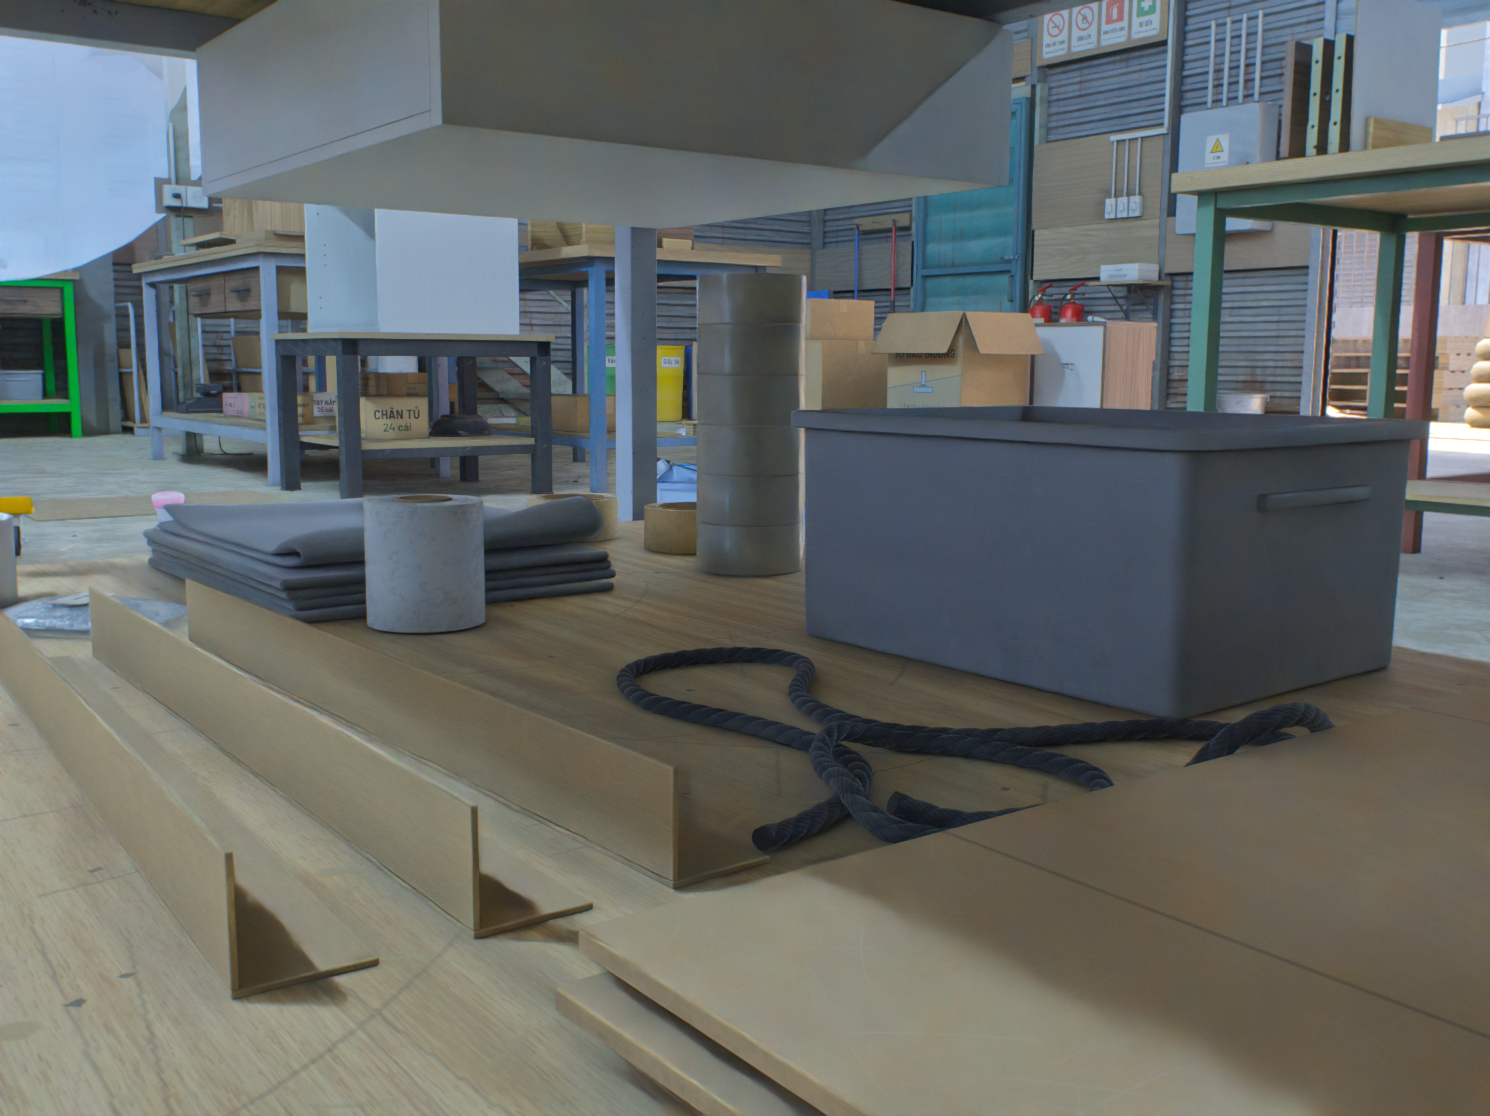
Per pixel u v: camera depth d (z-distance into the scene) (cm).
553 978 48.0
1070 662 88.1
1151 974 39.2
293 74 122.3
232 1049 42.9
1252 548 85.1
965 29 128.1
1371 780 57.6
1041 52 896.9
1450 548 333.0
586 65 106.1
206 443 703.7
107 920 52.6
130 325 753.1
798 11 117.0
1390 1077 33.7
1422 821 52.5
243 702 71.2
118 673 92.8
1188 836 50.7
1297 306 780.9
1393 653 102.7
